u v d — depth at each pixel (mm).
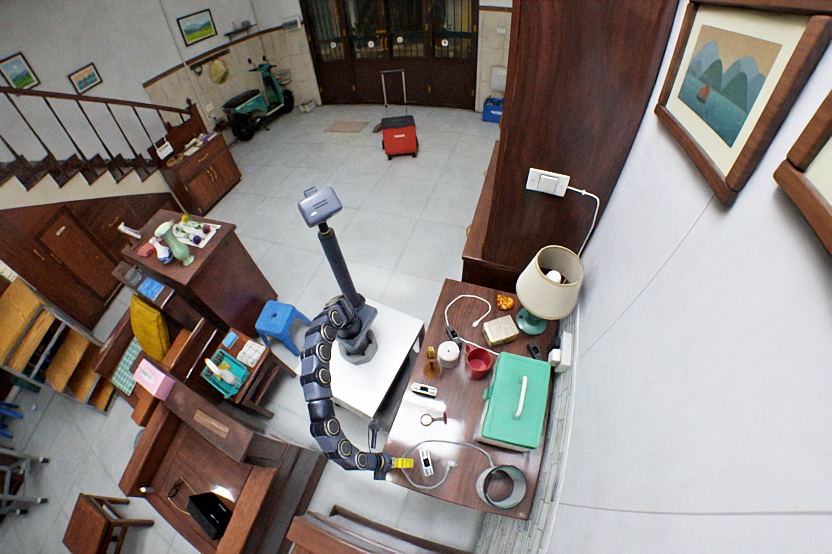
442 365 985
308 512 958
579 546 374
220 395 1602
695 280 323
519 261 1091
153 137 2798
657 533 223
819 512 68
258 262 2354
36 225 1297
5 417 1278
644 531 247
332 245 844
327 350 633
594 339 683
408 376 1476
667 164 434
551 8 444
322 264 2285
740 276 230
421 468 788
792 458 106
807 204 126
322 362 612
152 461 971
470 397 917
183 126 2513
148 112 2596
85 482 1122
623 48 444
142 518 1068
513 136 727
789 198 149
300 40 3742
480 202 1388
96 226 1882
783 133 156
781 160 164
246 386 1295
